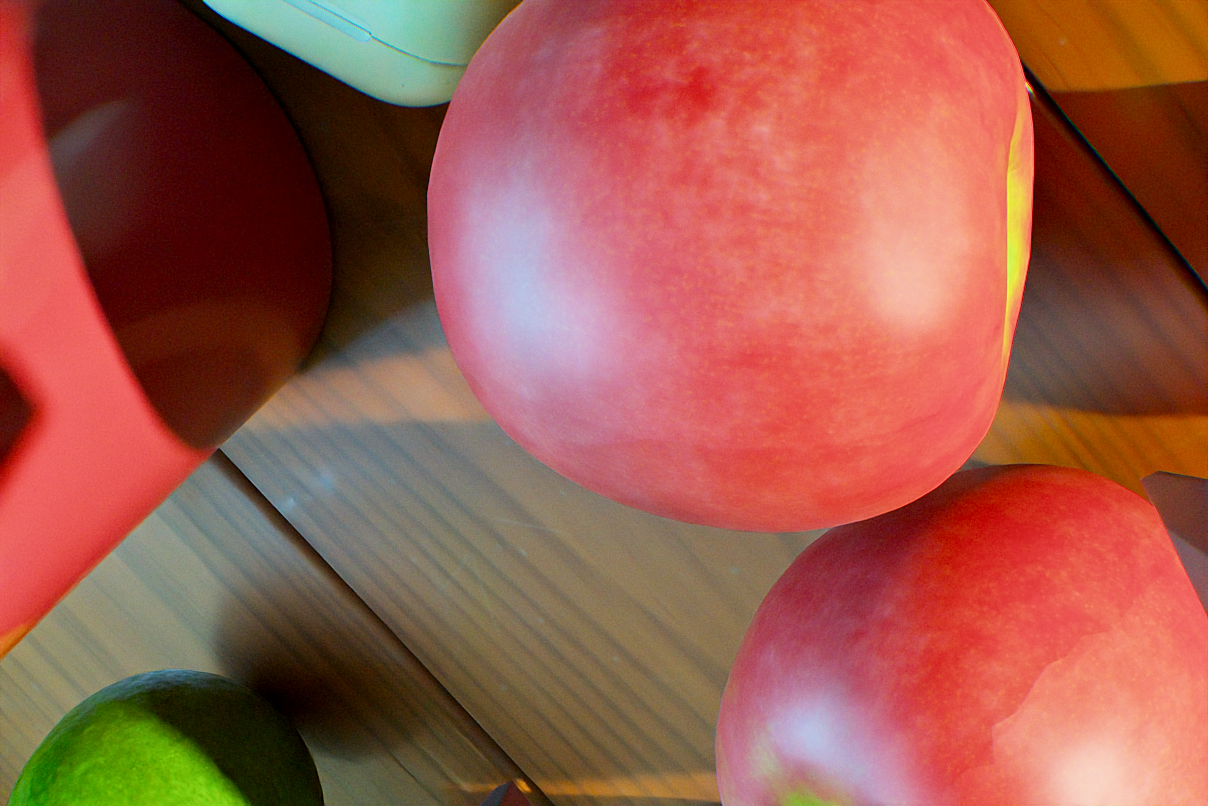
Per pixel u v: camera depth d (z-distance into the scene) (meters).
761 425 0.226
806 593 0.268
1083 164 0.260
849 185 0.214
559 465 0.250
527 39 0.233
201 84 0.313
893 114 0.215
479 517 0.355
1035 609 0.250
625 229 0.222
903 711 0.250
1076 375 0.279
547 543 0.351
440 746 0.397
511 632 0.368
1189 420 0.274
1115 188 0.260
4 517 0.284
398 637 0.384
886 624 0.255
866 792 0.255
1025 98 0.238
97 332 0.294
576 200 0.224
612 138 0.222
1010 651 0.248
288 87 0.320
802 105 0.215
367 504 0.367
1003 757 0.246
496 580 0.362
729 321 0.220
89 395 0.293
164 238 0.303
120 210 0.298
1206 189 0.253
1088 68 0.251
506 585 0.362
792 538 0.323
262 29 0.289
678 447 0.232
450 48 0.276
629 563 0.344
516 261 0.232
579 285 0.227
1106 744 0.246
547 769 0.385
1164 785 0.249
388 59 0.280
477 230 0.236
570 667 0.366
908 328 0.219
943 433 0.229
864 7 0.218
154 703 0.385
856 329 0.218
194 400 0.314
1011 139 0.234
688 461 0.233
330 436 0.362
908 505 0.270
